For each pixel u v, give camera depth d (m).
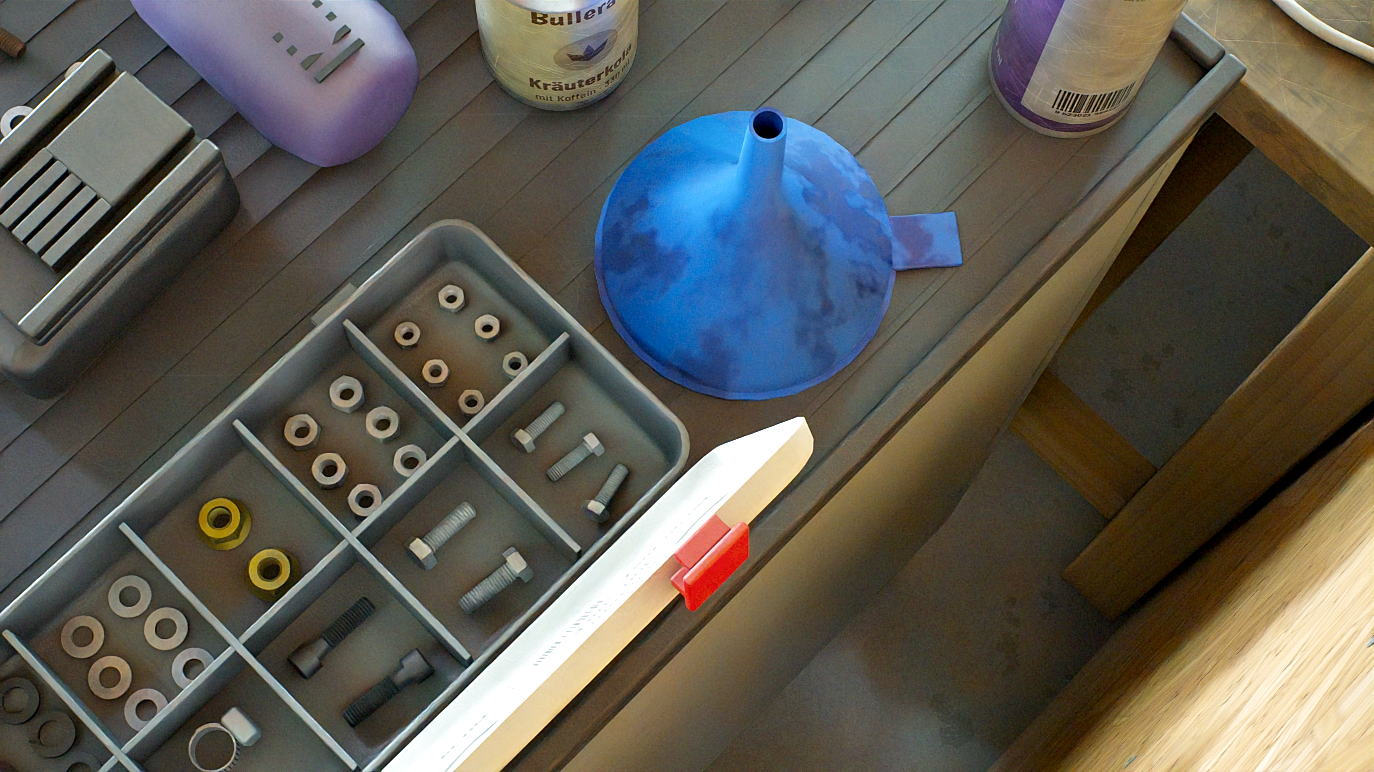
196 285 0.867
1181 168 1.705
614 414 0.852
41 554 0.830
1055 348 1.241
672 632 0.822
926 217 0.883
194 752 0.804
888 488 1.066
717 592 0.827
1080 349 1.889
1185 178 1.702
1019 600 1.818
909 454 1.019
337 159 0.854
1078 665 1.803
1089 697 1.371
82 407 0.850
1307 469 1.341
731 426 0.856
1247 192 1.940
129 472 0.841
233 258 0.871
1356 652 0.553
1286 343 1.215
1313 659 0.613
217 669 0.787
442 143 0.889
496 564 0.833
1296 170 1.018
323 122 0.828
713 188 0.809
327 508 0.837
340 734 0.811
